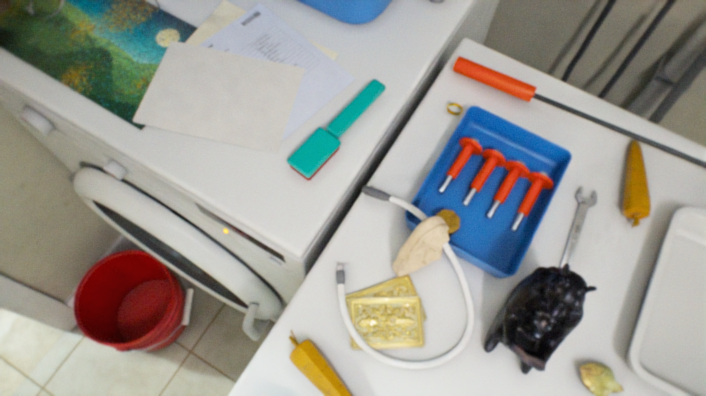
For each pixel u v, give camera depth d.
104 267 1.425
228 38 0.773
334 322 0.607
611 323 0.611
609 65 1.309
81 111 0.721
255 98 0.731
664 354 0.595
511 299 0.534
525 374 0.570
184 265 1.286
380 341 0.595
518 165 0.655
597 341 0.603
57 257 1.359
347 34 0.784
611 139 0.716
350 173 0.688
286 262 0.707
